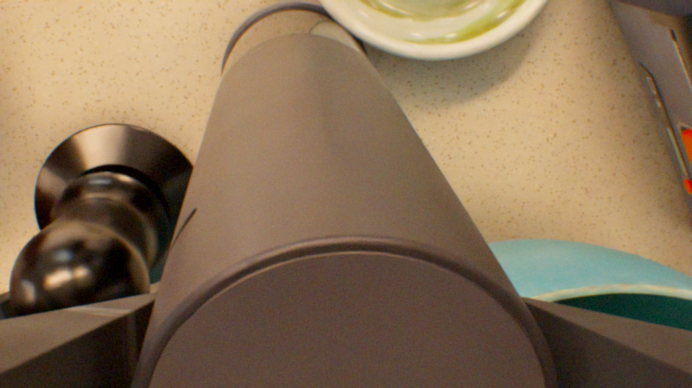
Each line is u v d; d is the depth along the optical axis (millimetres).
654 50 266
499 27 273
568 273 204
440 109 303
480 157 310
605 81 304
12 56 285
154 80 292
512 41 297
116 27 284
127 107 294
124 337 96
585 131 310
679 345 81
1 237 306
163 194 290
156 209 275
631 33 280
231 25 288
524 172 314
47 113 292
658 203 323
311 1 287
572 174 315
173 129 298
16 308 218
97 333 87
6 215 304
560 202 319
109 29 284
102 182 269
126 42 286
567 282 199
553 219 321
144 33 286
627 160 315
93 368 86
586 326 94
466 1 280
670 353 78
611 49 300
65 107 292
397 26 277
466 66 299
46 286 213
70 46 285
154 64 290
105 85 291
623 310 301
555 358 101
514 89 303
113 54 287
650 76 283
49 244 219
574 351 95
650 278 202
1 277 312
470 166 311
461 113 304
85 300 214
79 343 82
